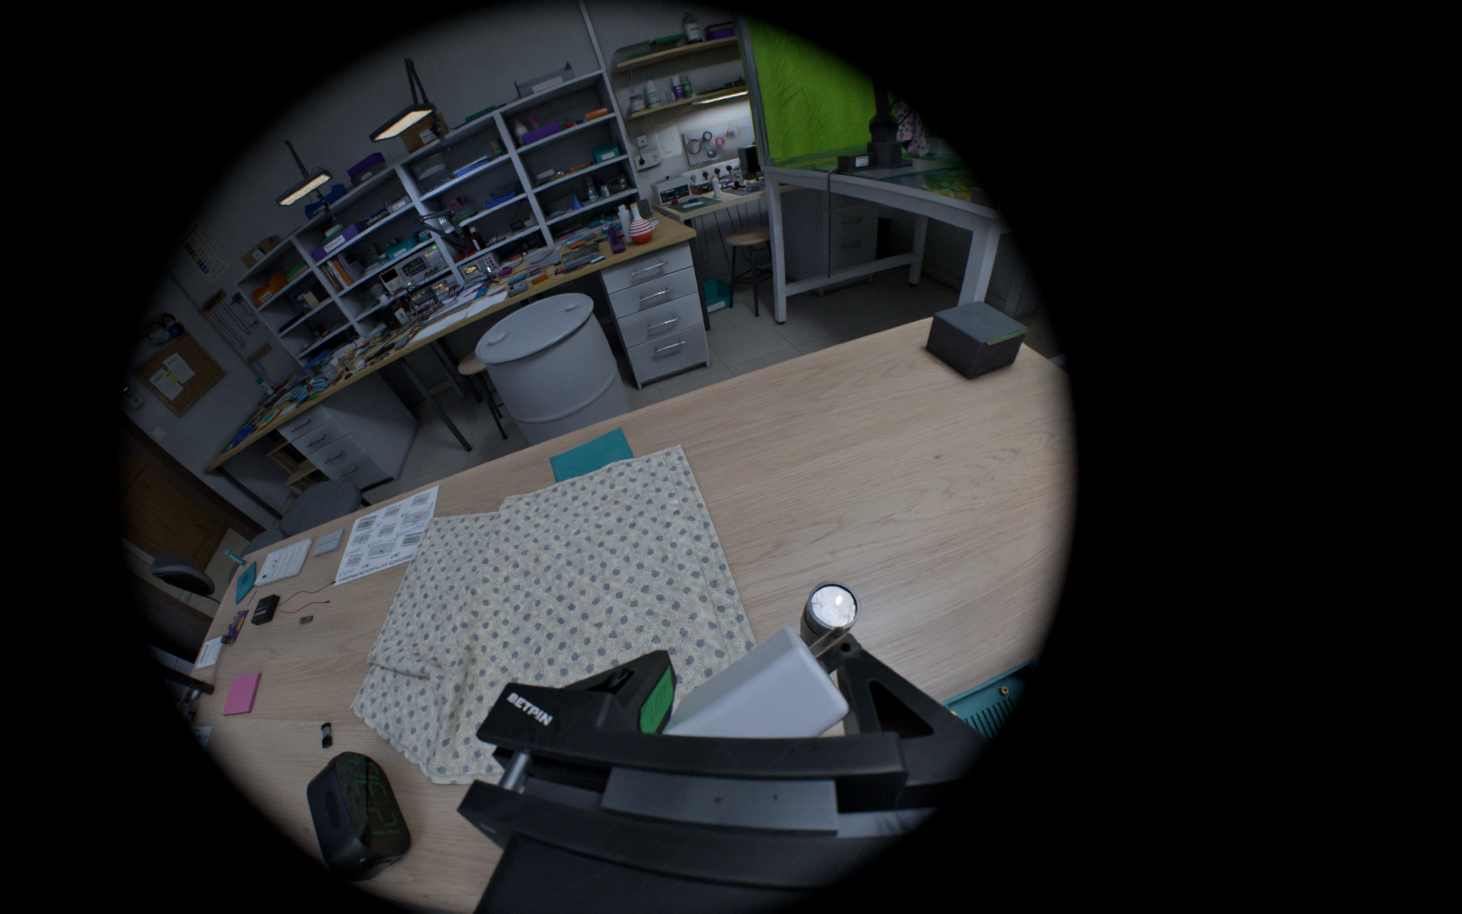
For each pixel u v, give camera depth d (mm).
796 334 1901
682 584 430
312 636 577
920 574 335
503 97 1625
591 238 1841
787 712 80
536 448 718
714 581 419
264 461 2479
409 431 2564
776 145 1374
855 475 445
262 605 662
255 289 1913
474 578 513
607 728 67
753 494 484
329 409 1844
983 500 350
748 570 417
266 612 641
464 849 295
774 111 1263
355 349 2150
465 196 1978
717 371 1904
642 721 86
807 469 479
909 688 70
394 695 445
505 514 589
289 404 1928
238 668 581
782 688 82
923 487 395
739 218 2211
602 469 605
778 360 1801
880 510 401
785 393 591
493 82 1557
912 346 559
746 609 388
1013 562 294
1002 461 367
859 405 518
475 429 2344
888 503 402
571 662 409
